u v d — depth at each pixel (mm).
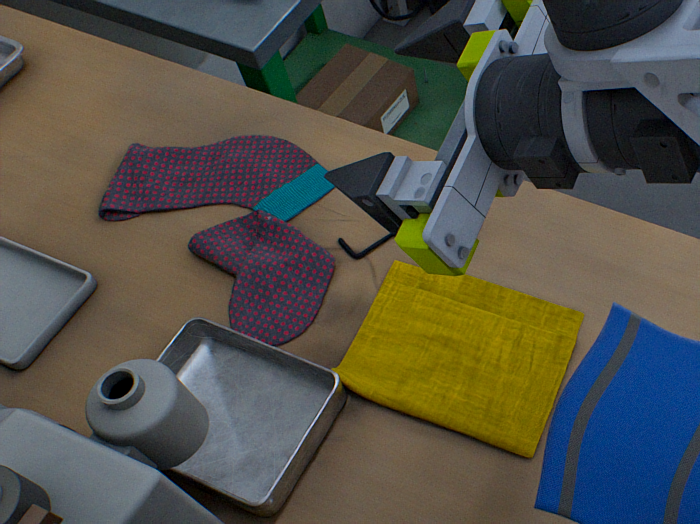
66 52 872
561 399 654
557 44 306
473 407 645
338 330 687
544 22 398
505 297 705
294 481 603
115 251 728
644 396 657
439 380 657
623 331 691
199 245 715
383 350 671
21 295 697
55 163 784
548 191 776
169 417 501
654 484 616
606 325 694
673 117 280
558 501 608
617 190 1941
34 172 778
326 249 733
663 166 310
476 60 367
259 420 637
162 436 504
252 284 698
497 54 368
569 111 327
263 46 893
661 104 278
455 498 608
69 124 813
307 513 600
